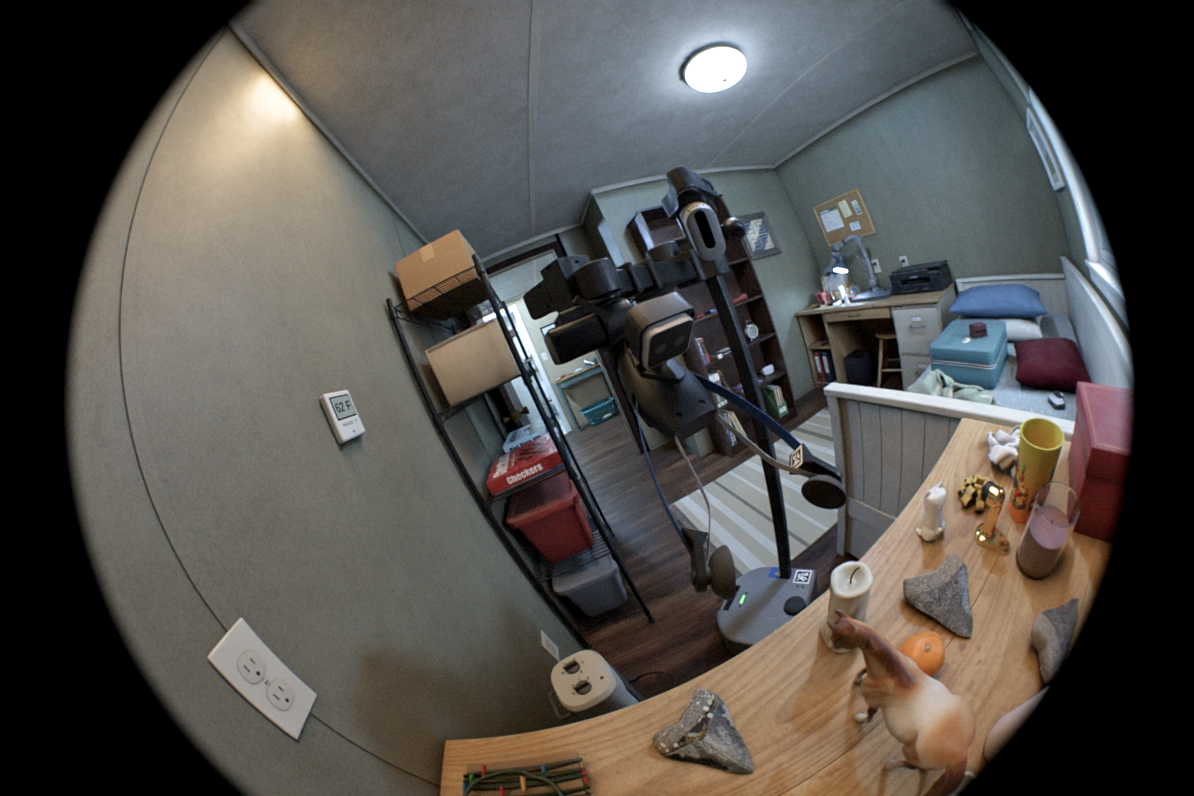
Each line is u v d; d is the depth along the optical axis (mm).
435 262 889
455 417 1079
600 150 1415
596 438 3884
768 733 149
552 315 4444
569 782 144
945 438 423
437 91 584
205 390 151
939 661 82
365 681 196
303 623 173
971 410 331
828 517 1148
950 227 915
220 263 173
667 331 221
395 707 202
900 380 1768
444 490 735
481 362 927
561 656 809
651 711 230
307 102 301
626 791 131
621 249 2018
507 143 1070
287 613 160
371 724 150
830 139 1419
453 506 740
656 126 1282
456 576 569
